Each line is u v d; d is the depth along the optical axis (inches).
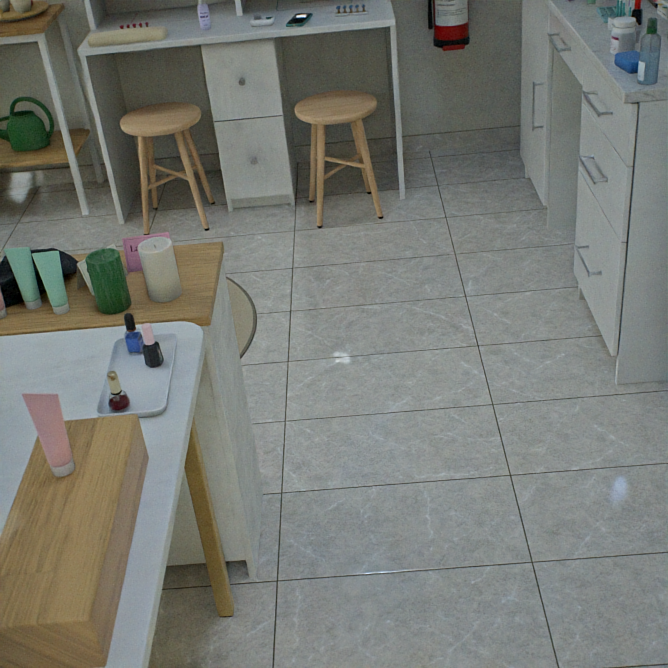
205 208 160.24
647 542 89.29
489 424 105.87
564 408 107.02
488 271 134.06
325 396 113.00
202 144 171.43
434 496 97.08
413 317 125.79
